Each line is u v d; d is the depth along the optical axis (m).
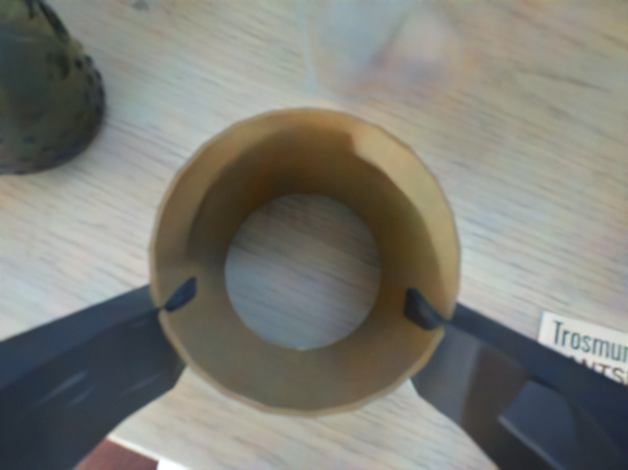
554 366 0.061
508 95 0.151
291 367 0.102
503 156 0.145
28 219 0.129
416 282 0.100
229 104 0.143
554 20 0.161
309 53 0.149
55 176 0.132
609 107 0.153
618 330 0.133
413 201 0.097
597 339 0.130
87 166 0.134
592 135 0.150
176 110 0.141
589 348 0.130
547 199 0.142
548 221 0.140
